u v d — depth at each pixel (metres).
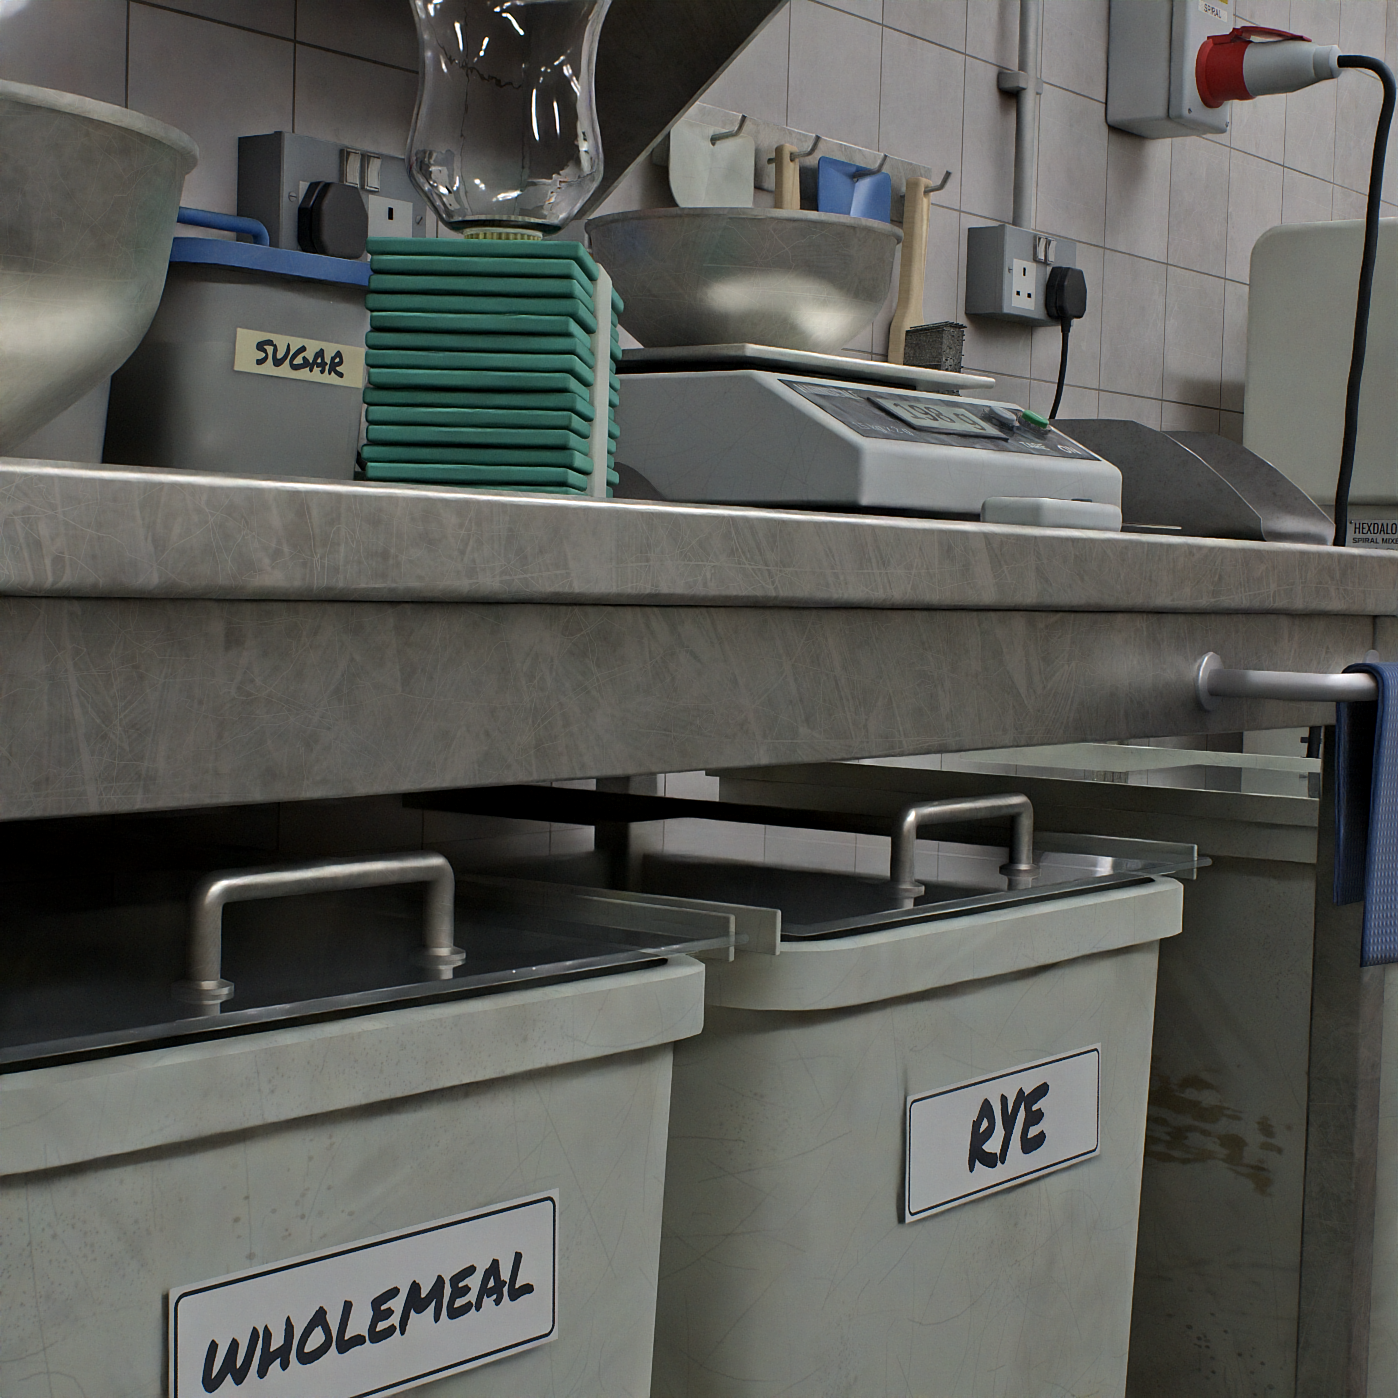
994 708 1.287
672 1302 1.192
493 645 0.979
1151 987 1.444
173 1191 0.868
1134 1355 1.955
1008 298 2.558
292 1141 0.910
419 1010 0.955
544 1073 1.017
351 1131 0.933
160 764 0.849
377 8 1.888
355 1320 0.938
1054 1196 1.366
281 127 1.818
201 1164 0.877
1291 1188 1.876
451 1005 0.968
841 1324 1.201
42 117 0.835
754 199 2.279
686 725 1.081
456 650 0.963
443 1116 0.972
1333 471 2.852
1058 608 1.272
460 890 1.203
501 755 0.987
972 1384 1.309
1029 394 2.691
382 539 0.878
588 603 0.978
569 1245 1.038
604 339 1.199
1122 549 1.314
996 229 2.554
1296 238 2.870
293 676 0.896
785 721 1.140
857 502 1.420
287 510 0.842
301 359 1.546
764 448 1.458
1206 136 2.991
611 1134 1.054
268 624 0.885
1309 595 1.506
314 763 0.906
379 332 1.093
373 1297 0.945
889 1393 1.242
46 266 0.850
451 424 1.093
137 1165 0.854
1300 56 2.692
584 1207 1.044
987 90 2.590
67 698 0.816
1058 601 1.265
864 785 2.050
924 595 1.163
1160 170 2.902
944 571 1.175
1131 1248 1.450
